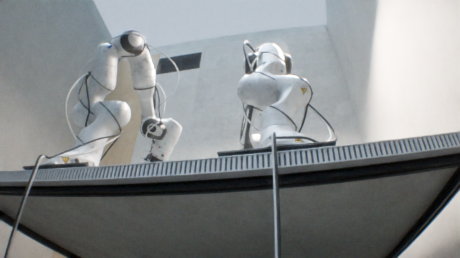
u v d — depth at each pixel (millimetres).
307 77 2904
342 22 2513
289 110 949
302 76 2925
